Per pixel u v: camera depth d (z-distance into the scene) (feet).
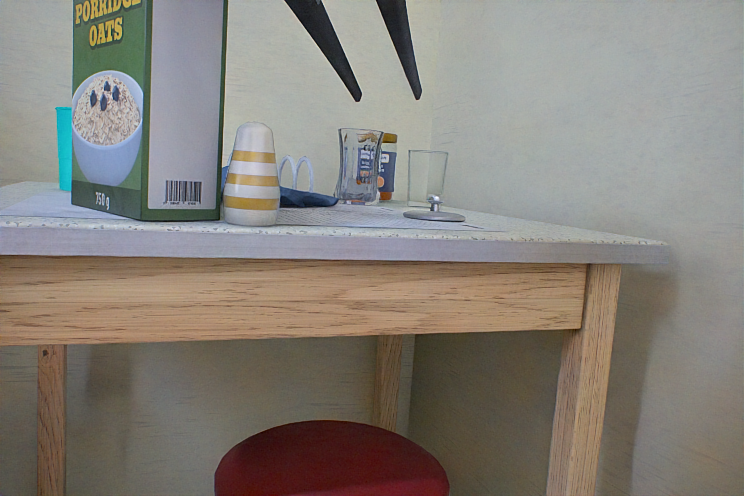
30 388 3.235
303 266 1.654
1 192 2.136
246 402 3.648
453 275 1.815
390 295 1.753
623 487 2.273
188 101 1.507
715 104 1.945
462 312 1.842
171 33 1.455
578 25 2.560
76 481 3.377
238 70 3.379
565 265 1.948
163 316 1.546
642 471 2.191
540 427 2.741
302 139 3.552
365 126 3.671
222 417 3.610
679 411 2.048
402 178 3.797
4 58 2.997
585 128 2.507
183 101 1.498
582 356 1.999
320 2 1.550
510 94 3.016
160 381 3.460
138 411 3.441
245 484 2.119
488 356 3.153
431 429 3.732
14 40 3.002
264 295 1.628
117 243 1.379
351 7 3.547
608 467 2.347
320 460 2.293
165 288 1.539
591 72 2.481
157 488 3.535
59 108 2.406
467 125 3.403
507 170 3.027
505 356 3.009
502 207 3.061
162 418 3.491
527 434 2.829
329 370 3.802
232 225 1.540
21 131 3.063
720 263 1.917
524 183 2.892
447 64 3.638
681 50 2.072
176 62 1.473
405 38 1.528
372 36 3.612
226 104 3.382
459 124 3.487
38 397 2.973
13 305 1.427
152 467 3.509
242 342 3.591
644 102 2.218
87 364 3.316
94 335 1.496
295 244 1.520
